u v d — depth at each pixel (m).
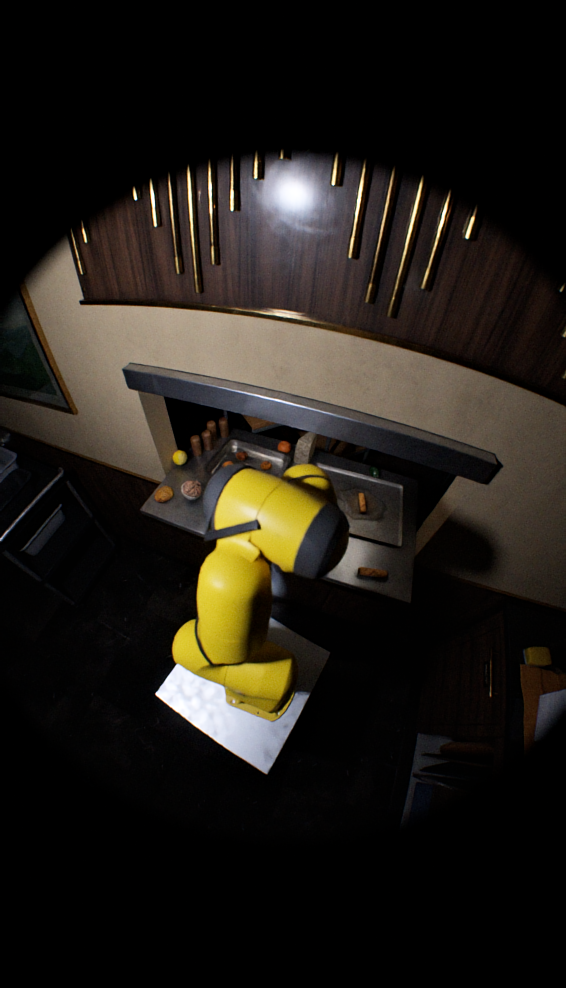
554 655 0.874
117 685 1.443
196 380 0.745
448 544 0.943
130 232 0.491
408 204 0.349
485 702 0.925
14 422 1.367
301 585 1.550
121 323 0.703
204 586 0.339
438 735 1.157
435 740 1.289
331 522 0.337
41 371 0.939
